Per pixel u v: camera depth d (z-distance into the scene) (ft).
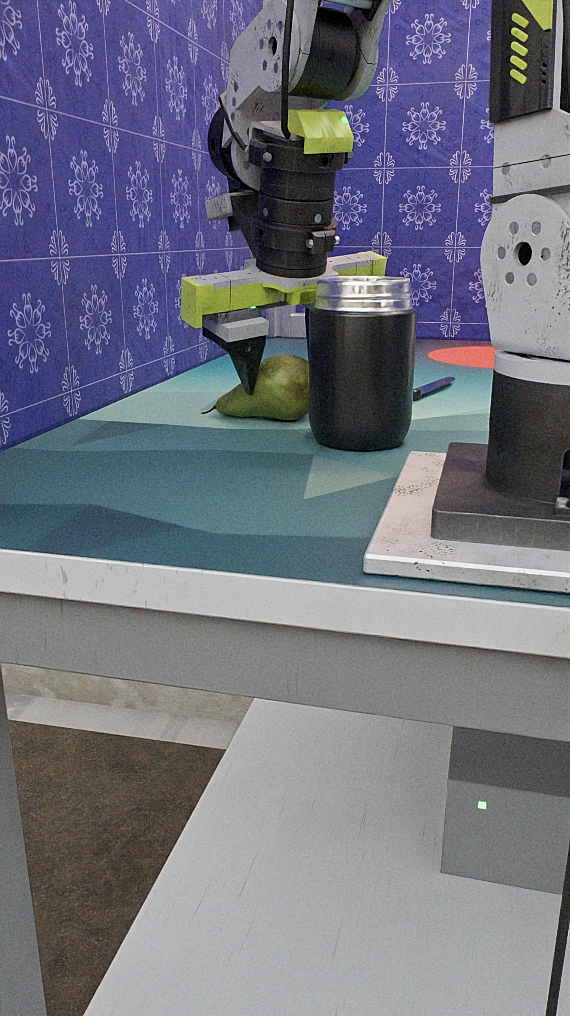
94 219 2.315
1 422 1.954
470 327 3.992
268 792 3.627
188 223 3.004
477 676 1.254
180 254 2.953
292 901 3.035
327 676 1.321
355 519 1.500
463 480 1.450
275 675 1.345
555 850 3.003
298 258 1.985
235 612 1.288
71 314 2.233
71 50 2.124
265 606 1.270
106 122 2.338
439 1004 2.630
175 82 2.787
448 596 1.191
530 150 1.288
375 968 2.758
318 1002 2.636
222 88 3.237
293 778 3.720
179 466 1.840
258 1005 2.626
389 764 3.819
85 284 2.295
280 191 1.905
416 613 1.210
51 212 2.094
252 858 3.244
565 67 1.379
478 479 1.456
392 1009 2.613
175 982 2.706
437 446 2.015
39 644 1.448
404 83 3.724
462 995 2.661
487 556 1.237
